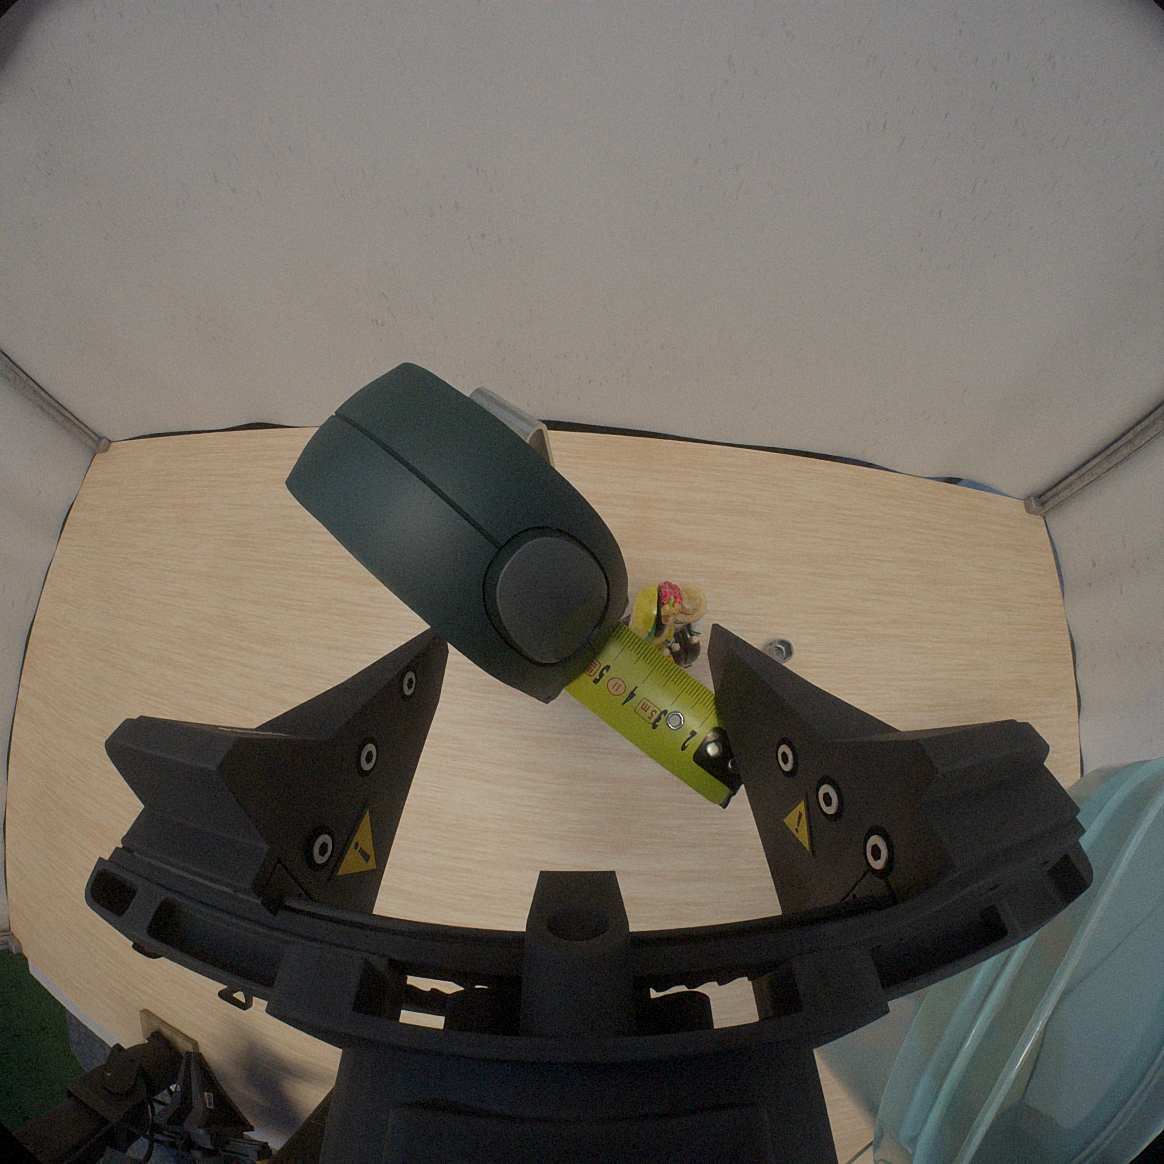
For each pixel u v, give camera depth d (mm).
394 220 255
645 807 352
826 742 71
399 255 284
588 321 349
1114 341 216
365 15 118
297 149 190
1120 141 82
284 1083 230
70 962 232
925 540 436
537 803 354
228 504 455
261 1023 257
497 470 76
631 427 477
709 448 472
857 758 62
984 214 183
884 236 226
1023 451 388
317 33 121
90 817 315
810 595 415
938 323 280
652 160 213
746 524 441
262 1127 196
